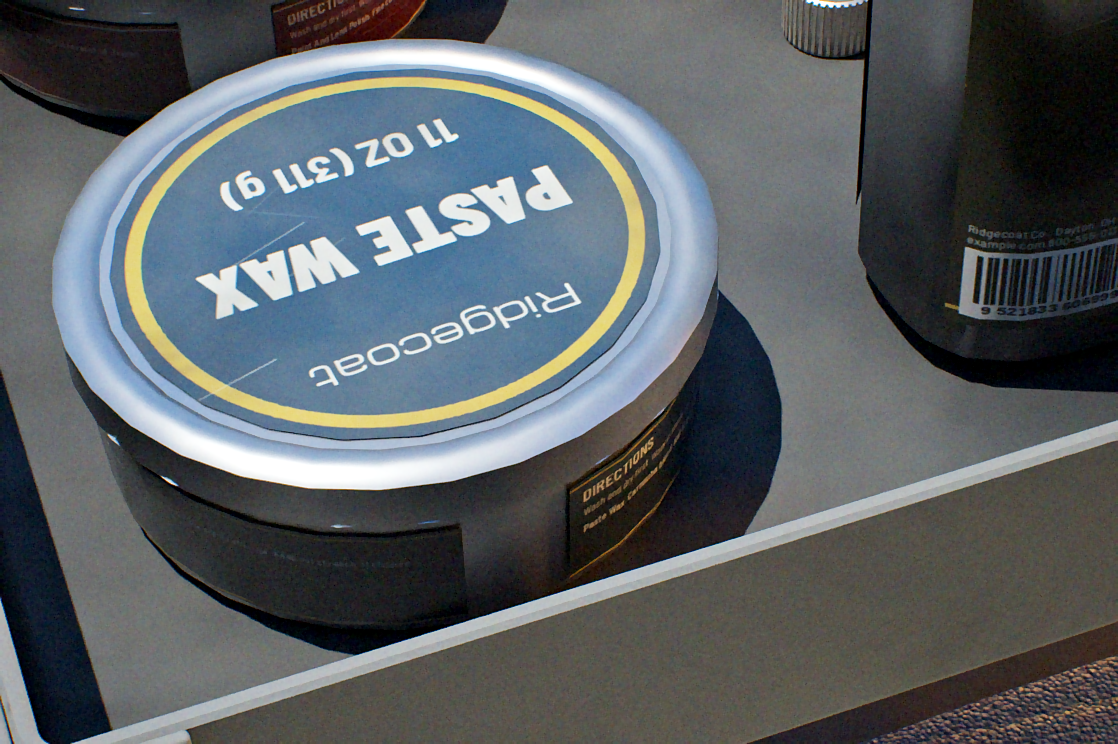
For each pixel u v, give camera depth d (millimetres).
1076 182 483
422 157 504
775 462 507
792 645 446
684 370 470
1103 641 910
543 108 514
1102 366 523
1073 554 458
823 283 543
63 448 517
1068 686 882
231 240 489
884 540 436
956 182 487
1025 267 497
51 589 490
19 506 506
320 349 467
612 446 460
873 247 527
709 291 475
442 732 427
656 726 447
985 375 522
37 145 585
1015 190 484
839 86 589
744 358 528
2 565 494
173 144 510
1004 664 904
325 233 489
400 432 452
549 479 454
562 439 450
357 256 484
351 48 528
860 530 432
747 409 518
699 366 497
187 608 486
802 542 428
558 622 419
